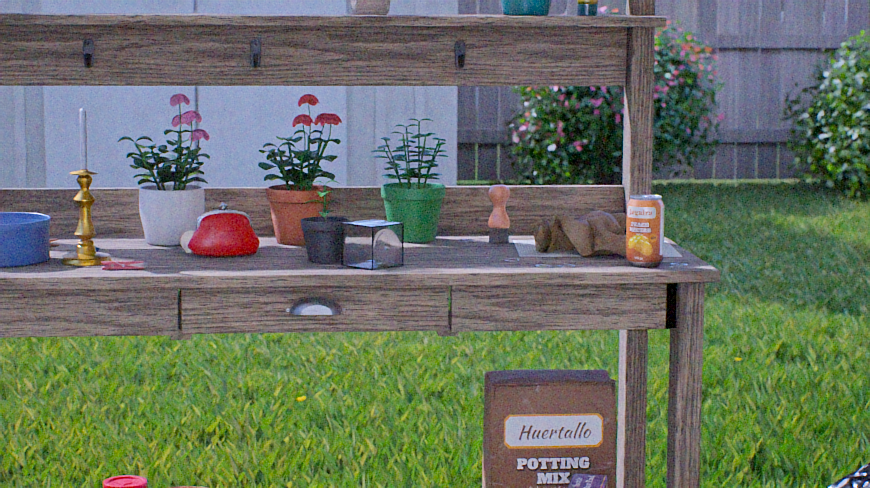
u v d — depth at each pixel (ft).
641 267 10.503
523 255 10.914
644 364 12.059
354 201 11.881
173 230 11.193
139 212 11.308
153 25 11.601
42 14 11.054
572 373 11.424
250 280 10.149
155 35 11.611
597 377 11.317
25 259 10.407
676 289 10.519
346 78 11.765
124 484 11.691
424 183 11.498
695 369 10.563
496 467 11.235
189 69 11.661
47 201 11.691
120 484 11.705
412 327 10.398
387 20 11.256
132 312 10.235
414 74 11.804
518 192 11.977
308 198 11.198
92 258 10.456
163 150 11.384
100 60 11.600
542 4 11.448
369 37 11.743
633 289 10.495
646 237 10.450
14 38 11.530
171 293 10.242
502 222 11.385
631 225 10.484
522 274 10.292
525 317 10.456
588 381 11.210
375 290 10.347
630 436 12.118
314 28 11.701
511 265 10.550
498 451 11.216
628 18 11.398
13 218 10.855
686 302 10.502
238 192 11.800
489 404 11.218
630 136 11.841
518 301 10.439
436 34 11.782
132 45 11.606
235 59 11.680
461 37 11.800
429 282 10.247
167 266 10.445
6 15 11.032
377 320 10.373
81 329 10.221
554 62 11.881
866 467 12.064
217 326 10.289
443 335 10.492
